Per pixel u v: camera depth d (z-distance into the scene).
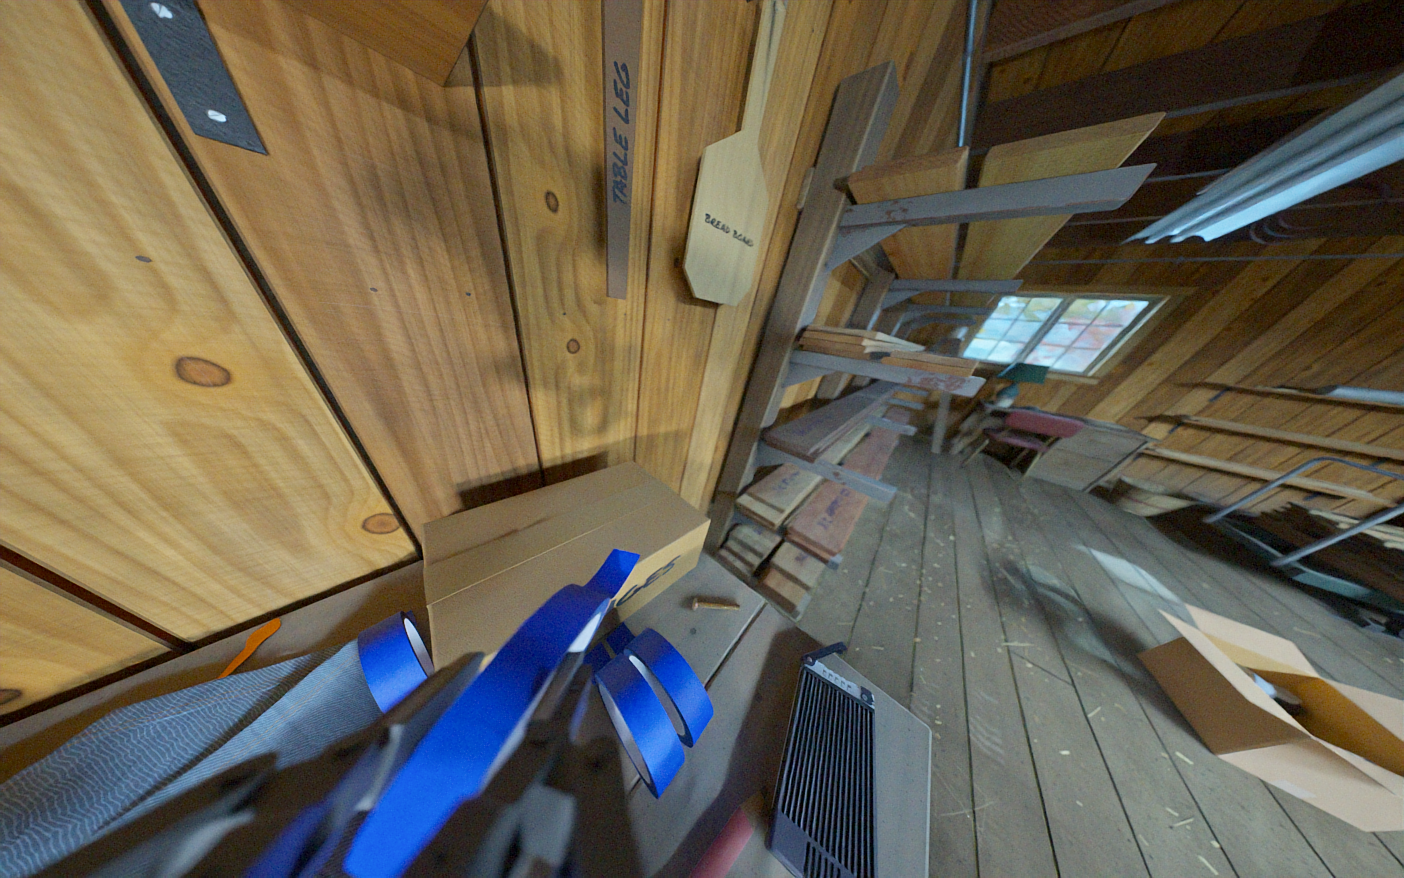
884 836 0.204
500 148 0.257
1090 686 0.900
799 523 0.854
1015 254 0.709
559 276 0.342
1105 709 0.844
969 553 1.437
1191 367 2.161
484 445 0.374
